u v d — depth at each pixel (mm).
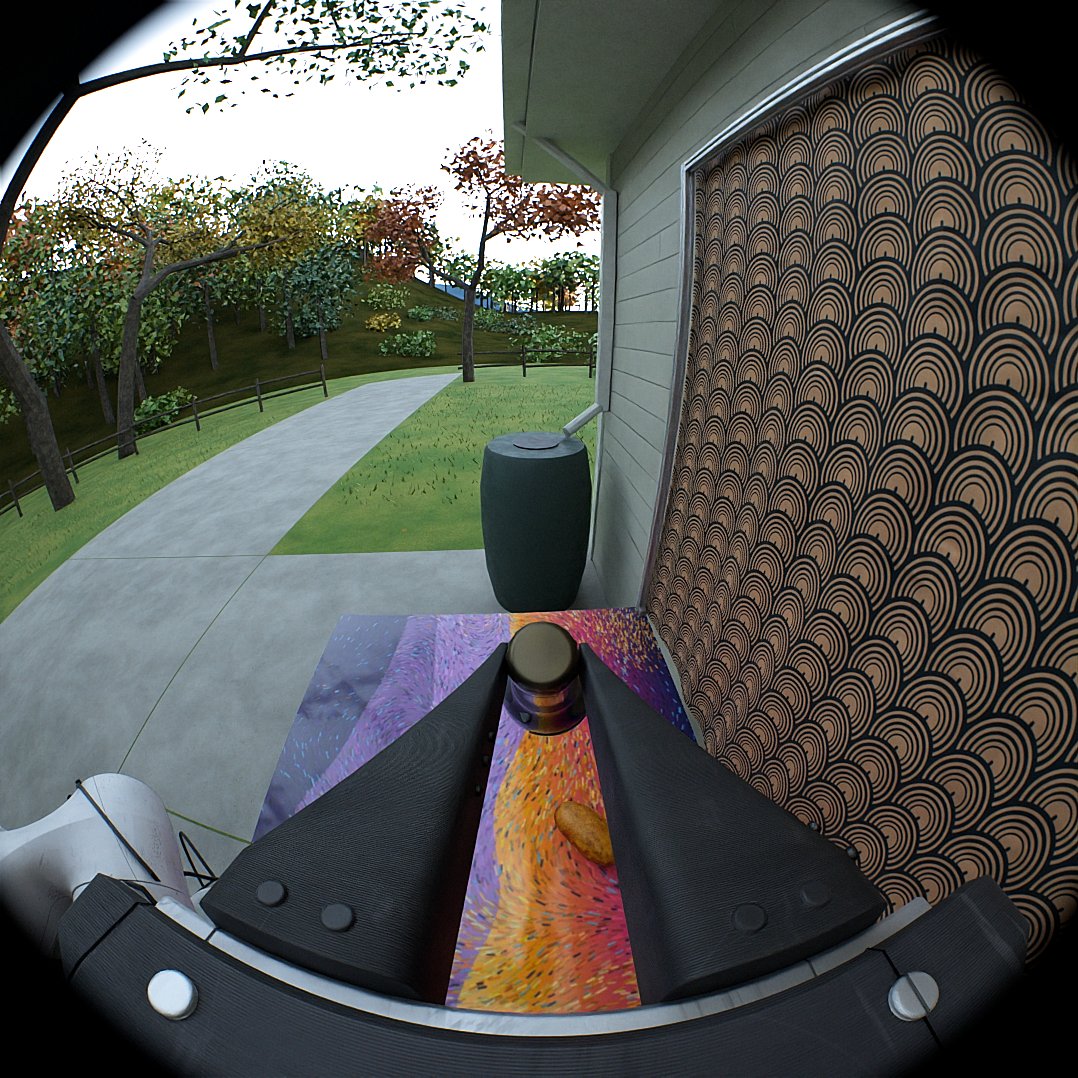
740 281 413
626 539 1699
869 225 182
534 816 490
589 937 318
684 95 543
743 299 418
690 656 687
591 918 344
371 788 53
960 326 132
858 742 251
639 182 1025
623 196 1221
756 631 469
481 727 80
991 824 84
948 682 166
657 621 857
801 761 331
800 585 378
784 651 393
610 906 358
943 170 78
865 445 266
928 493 197
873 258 196
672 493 753
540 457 1559
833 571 315
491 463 1639
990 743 114
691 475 657
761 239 343
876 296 210
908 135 86
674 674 1152
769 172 276
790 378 363
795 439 368
